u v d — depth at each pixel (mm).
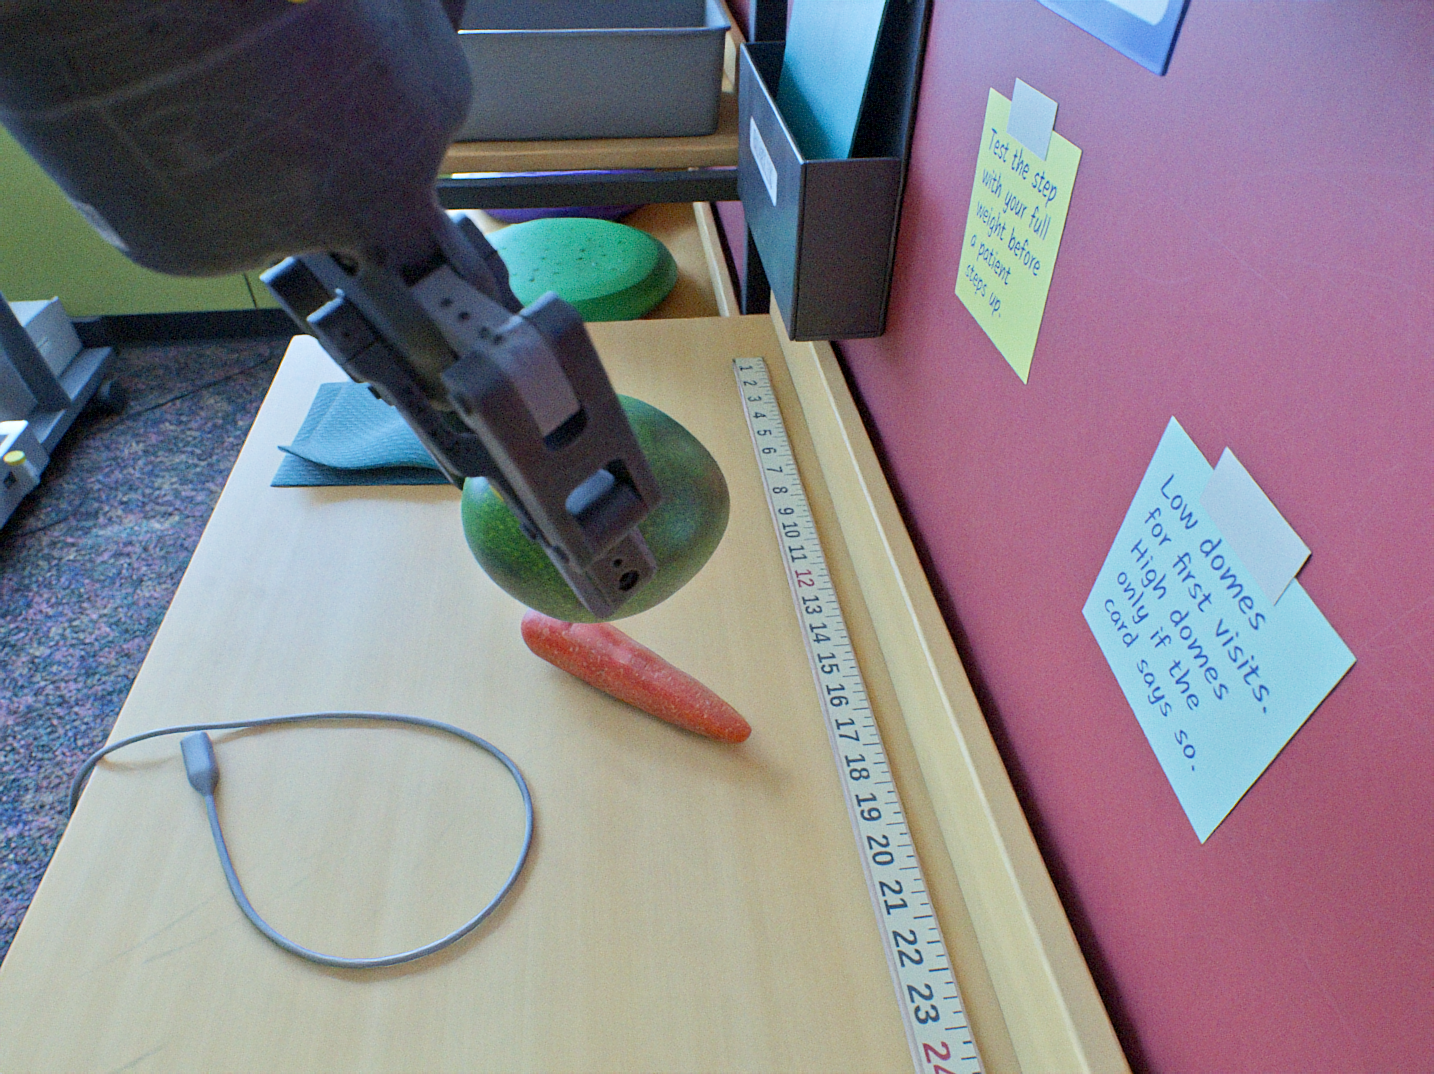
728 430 773
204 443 2272
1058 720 407
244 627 600
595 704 555
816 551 651
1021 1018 401
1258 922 282
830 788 513
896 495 628
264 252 156
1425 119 206
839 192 560
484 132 902
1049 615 408
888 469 643
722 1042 414
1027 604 430
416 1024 419
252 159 145
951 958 444
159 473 2180
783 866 478
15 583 1901
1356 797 240
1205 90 279
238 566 643
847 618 611
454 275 173
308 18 139
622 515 196
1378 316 222
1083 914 397
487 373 155
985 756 447
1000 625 464
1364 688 234
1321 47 234
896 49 548
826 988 432
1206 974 311
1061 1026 361
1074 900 404
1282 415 256
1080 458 370
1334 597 242
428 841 487
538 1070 405
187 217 150
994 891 421
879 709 555
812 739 538
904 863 473
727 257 1462
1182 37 289
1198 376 292
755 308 998
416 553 654
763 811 502
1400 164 214
